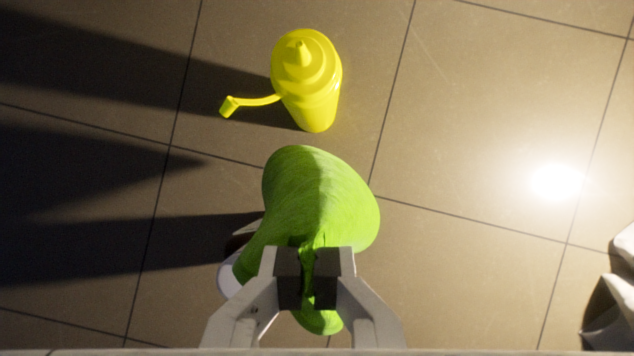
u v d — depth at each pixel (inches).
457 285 19.56
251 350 3.05
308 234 4.85
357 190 8.36
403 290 19.64
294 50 9.88
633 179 19.09
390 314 3.69
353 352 3.02
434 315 19.66
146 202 19.75
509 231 19.36
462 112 19.14
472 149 19.21
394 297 19.67
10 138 19.76
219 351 3.03
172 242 19.82
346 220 6.15
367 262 19.62
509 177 19.23
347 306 4.18
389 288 19.65
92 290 20.04
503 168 19.22
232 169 19.56
